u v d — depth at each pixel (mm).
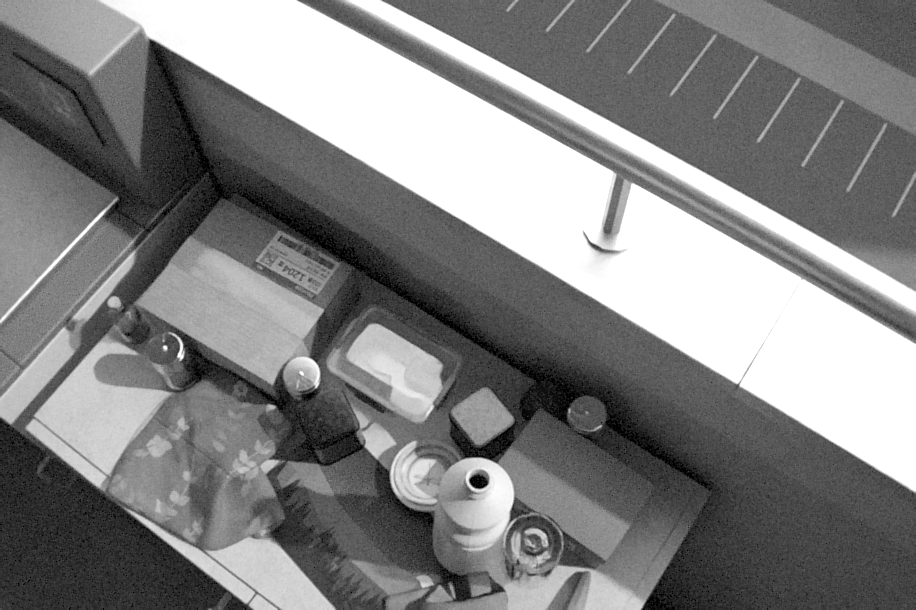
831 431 945
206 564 1199
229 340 1230
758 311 1002
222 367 1284
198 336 1233
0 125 1436
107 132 1222
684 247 1035
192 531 1202
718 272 1022
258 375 1210
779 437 1024
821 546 1188
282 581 1188
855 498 1027
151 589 2012
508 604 1174
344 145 1095
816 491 1073
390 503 1227
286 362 1218
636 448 1257
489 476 978
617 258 1030
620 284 1017
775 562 1332
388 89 1129
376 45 1157
